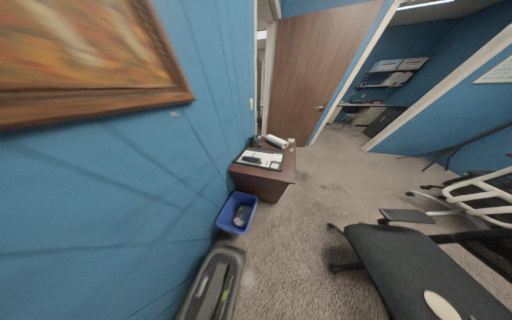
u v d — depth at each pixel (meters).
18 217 0.152
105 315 0.285
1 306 0.156
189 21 0.300
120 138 0.229
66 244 0.197
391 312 0.435
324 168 1.676
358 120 3.150
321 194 1.279
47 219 0.173
